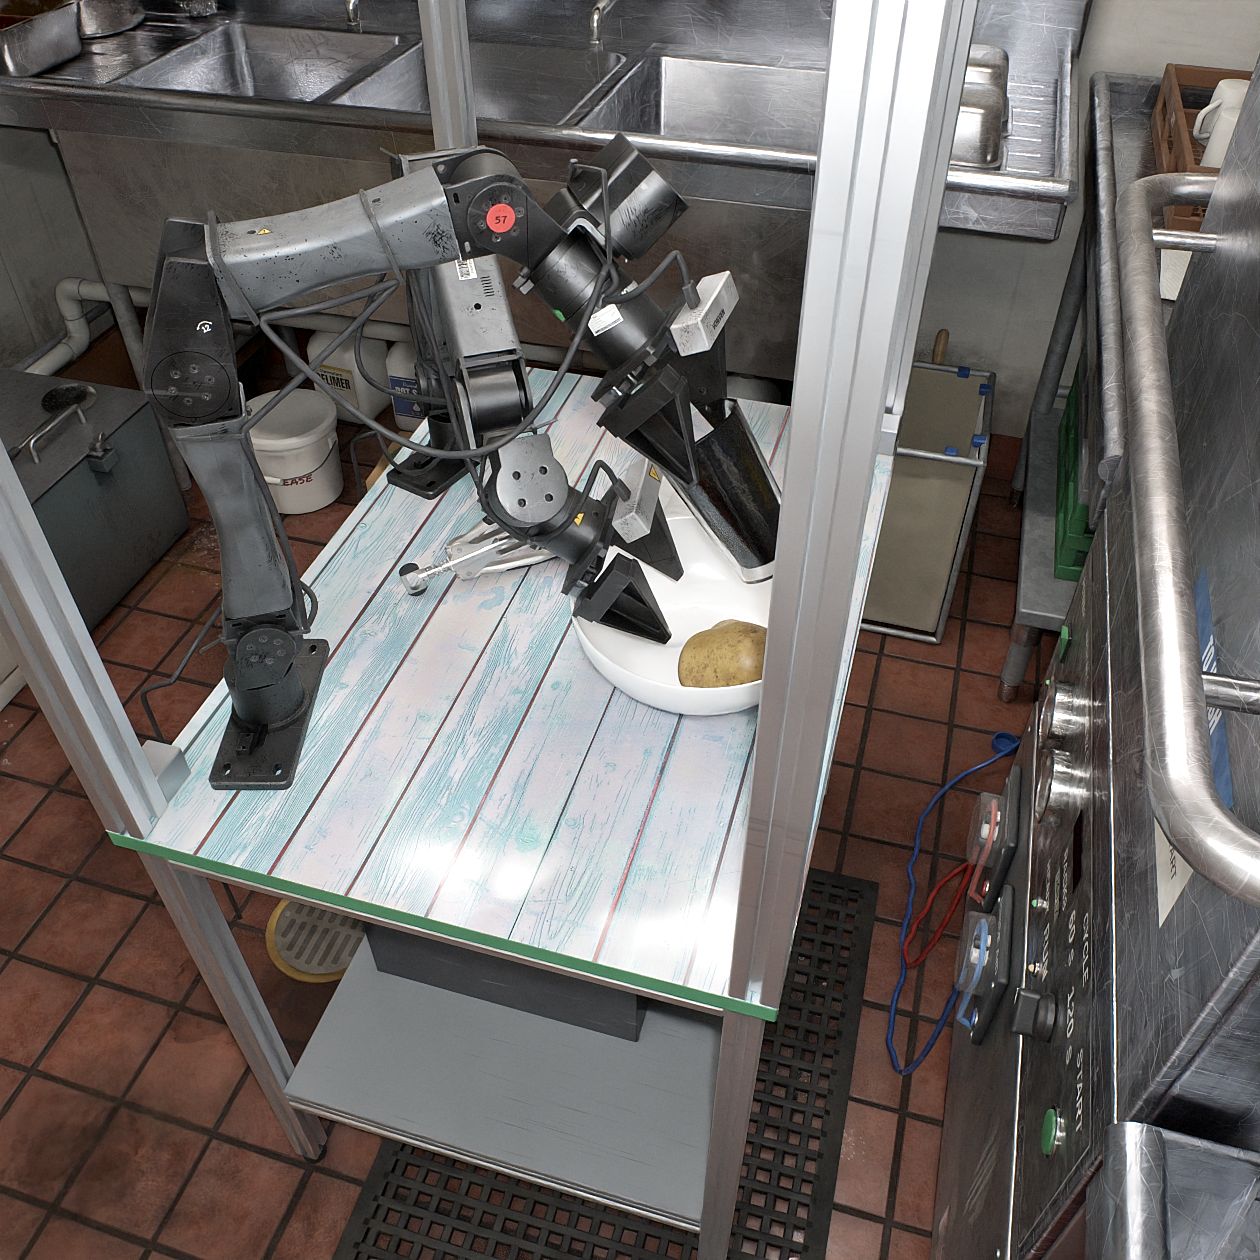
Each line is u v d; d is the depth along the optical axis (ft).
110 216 6.649
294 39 7.415
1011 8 6.341
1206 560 2.330
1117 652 3.016
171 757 3.250
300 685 3.477
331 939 5.675
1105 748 2.929
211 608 7.539
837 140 1.373
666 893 3.045
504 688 3.613
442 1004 4.617
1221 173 2.867
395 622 3.845
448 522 4.254
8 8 6.938
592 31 6.032
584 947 2.924
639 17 6.961
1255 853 1.402
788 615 1.913
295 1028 5.331
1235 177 2.708
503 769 3.366
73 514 6.897
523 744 3.438
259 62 7.595
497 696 3.587
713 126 7.014
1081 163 6.936
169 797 3.267
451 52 4.104
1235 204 2.659
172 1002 5.435
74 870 5.995
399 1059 4.442
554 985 4.360
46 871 5.998
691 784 3.321
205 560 7.912
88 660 2.801
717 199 5.514
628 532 3.153
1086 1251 2.124
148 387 2.587
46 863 6.026
